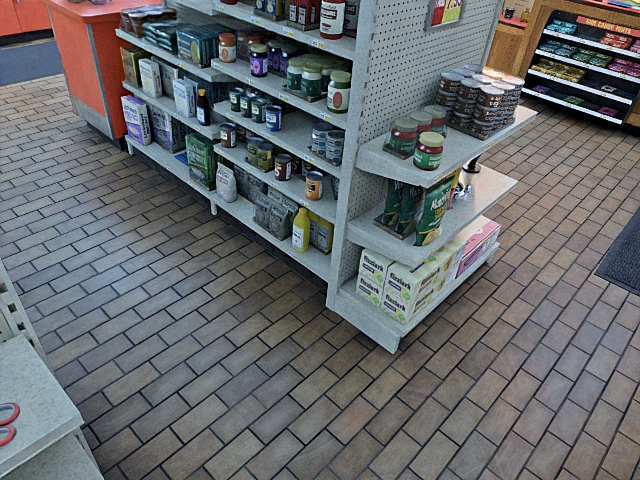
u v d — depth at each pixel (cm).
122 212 270.5
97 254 241.8
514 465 171.4
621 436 183.4
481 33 201.5
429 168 158.9
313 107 188.9
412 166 161.6
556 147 377.3
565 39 406.1
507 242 275.1
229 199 257.8
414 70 176.3
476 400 191.3
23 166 300.0
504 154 361.2
